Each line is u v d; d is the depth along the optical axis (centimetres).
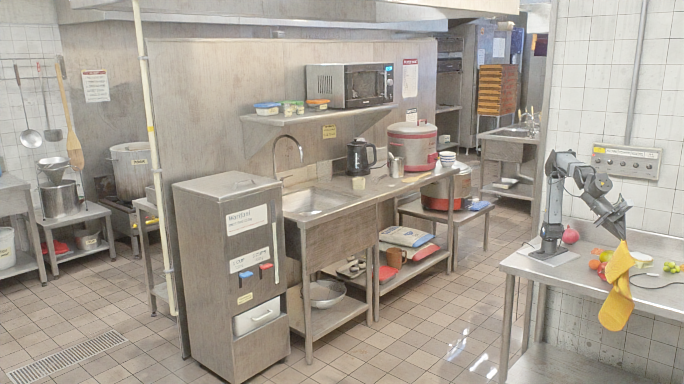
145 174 431.9
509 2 367.4
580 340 249.0
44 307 349.1
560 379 228.4
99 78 441.3
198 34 506.5
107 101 450.2
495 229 485.9
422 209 412.3
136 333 314.6
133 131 472.6
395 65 388.4
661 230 215.2
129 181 430.6
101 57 440.2
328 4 419.6
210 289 250.8
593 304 241.0
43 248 412.0
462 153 845.6
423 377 267.6
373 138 382.6
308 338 275.0
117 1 241.0
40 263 376.1
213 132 275.3
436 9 425.3
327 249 271.3
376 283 315.8
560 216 211.4
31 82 402.9
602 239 230.2
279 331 272.5
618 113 216.6
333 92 306.0
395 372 272.2
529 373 233.1
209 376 271.4
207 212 237.5
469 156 820.8
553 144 237.6
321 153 342.3
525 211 538.2
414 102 416.0
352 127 362.2
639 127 212.5
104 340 307.3
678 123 203.0
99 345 302.0
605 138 222.1
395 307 341.3
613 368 235.6
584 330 246.6
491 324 318.1
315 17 406.0
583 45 220.0
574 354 246.9
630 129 213.0
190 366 280.4
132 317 333.9
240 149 290.8
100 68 441.1
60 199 393.3
